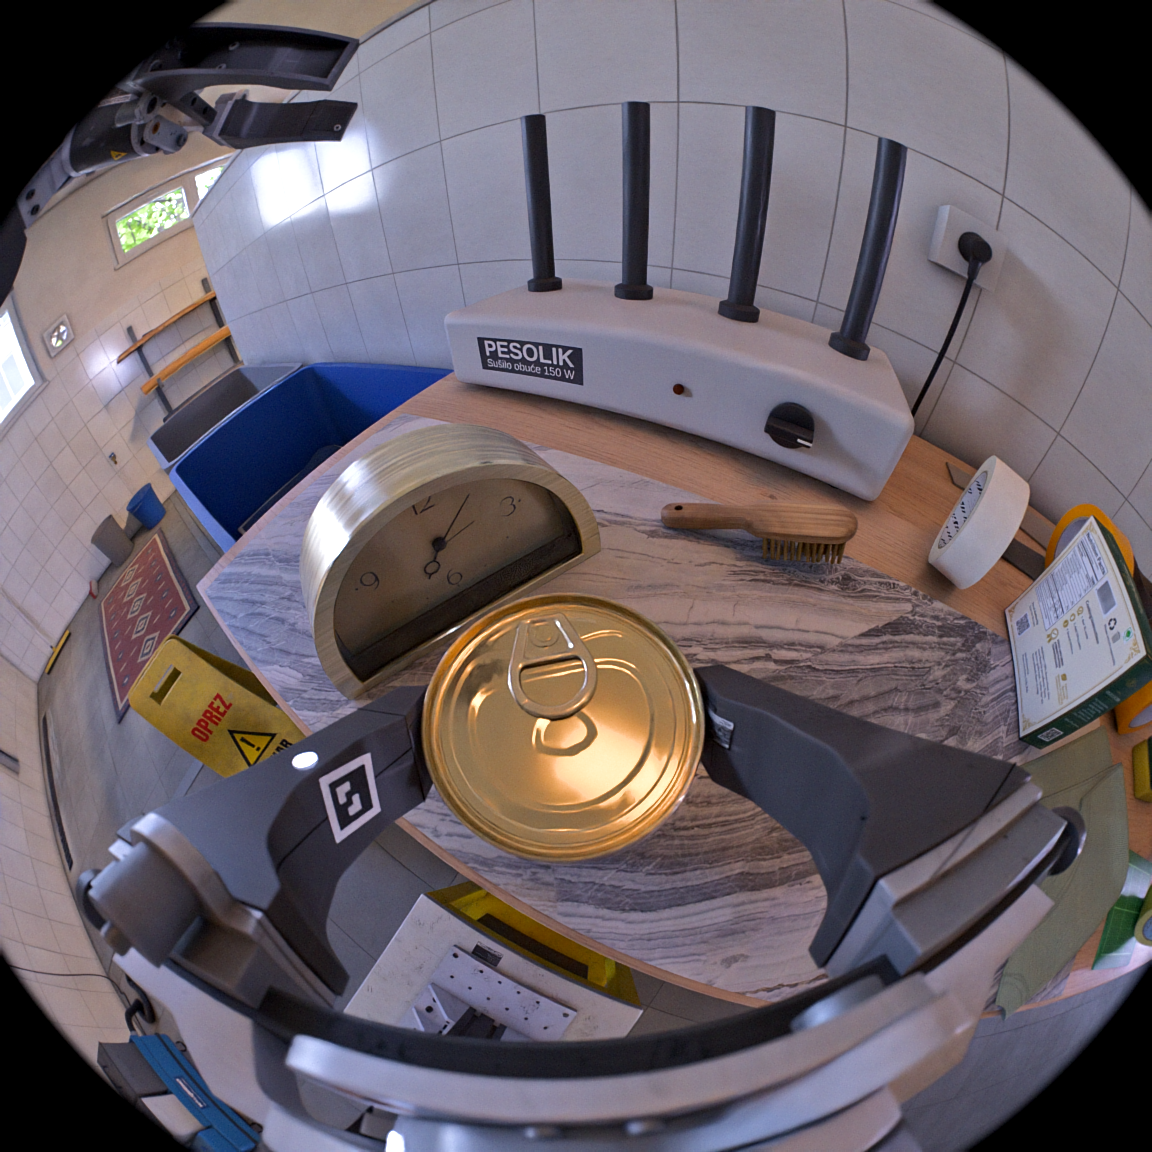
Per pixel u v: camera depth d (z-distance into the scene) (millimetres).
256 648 228
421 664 222
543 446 347
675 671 102
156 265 996
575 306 337
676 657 103
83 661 1119
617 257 436
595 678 100
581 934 137
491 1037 277
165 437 976
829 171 213
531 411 390
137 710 466
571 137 300
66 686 997
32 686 868
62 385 754
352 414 970
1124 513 180
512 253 490
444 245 515
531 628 111
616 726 94
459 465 158
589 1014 330
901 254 243
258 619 243
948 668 199
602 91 226
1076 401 182
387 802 78
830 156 196
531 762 89
